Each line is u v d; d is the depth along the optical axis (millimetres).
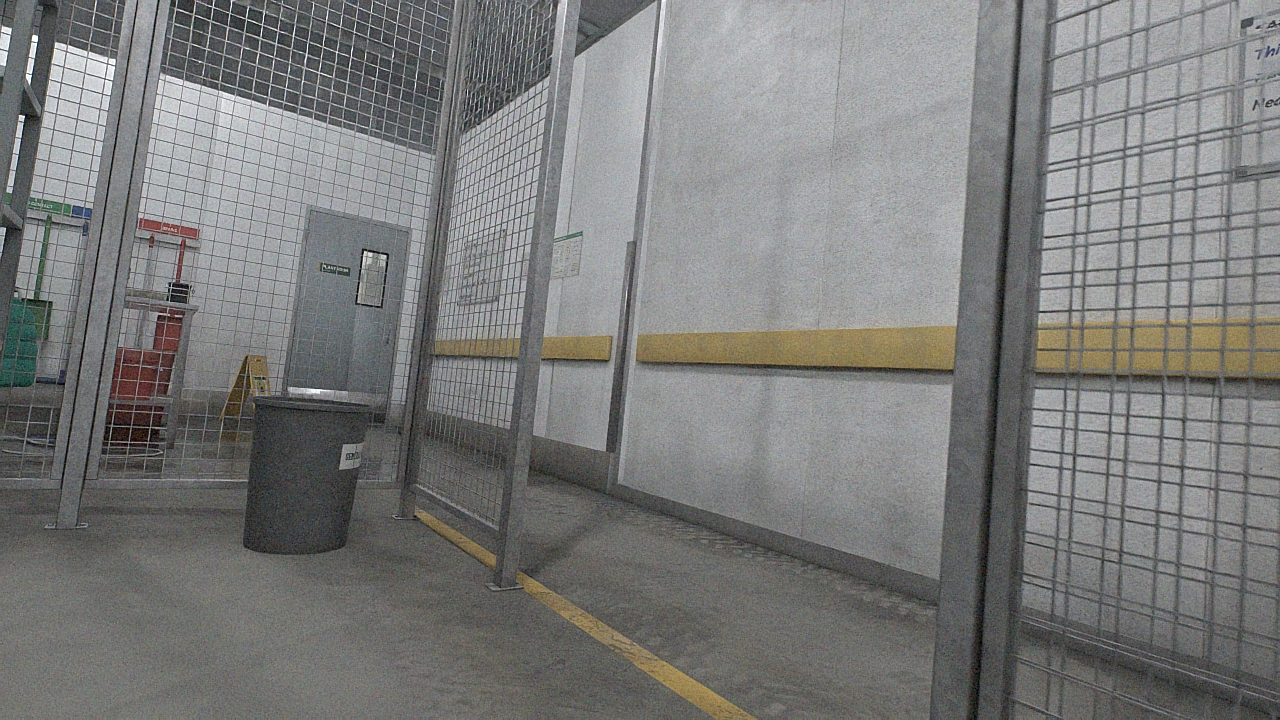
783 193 2953
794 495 2700
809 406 2693
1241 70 1692
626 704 1245
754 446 2910
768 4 3184
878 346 2422
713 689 1349
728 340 3069
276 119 6322
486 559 2155
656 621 1724
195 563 1815
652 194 3787
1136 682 1635
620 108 4183
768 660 1535
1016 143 851
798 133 2924
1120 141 1904
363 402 6799
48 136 5357
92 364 2051
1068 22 2059
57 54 5387
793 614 1902
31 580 1567
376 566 1957
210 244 6014
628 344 3790
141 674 1173
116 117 2092
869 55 2662
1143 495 1760
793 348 2747
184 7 9250
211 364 6024
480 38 9275
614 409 3821
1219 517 1631
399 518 2602
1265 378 1570
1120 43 1935
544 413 4507
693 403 3274
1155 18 1871
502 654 1417
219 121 6050
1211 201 1719
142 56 2120
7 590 1492
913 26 2512
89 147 5509
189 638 1339
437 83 10843
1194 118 1770
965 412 850
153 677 1166
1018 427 808
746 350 2966
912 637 1805
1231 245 1676
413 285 7100
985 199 862
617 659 1452
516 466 1876
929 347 2260
